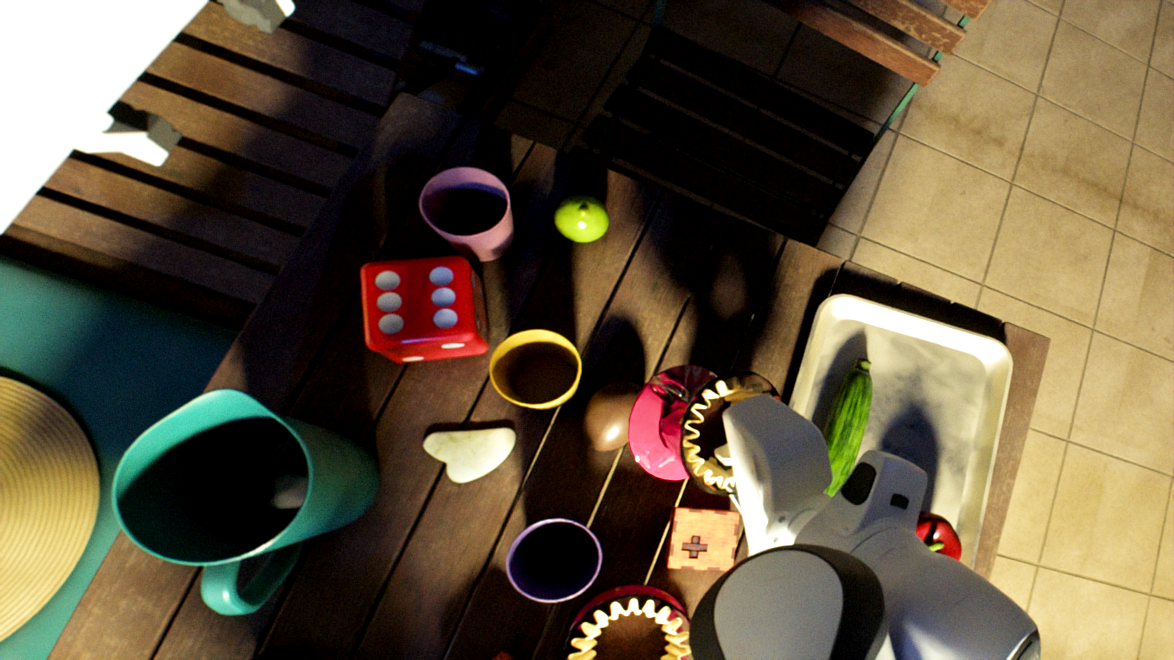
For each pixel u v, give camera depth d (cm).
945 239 177.2
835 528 48.0
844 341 82.9
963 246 178.6
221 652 55.7
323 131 91.7
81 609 52.8
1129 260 197.1
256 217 124.8
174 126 88.0
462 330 60.9
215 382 60.1
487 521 65.7
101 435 83.3
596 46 156.7
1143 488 180.9
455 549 64.1
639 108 108.4
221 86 87.7
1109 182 201.4
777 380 79.2
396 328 59.2
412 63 141.5
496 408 68.3
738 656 32.1
